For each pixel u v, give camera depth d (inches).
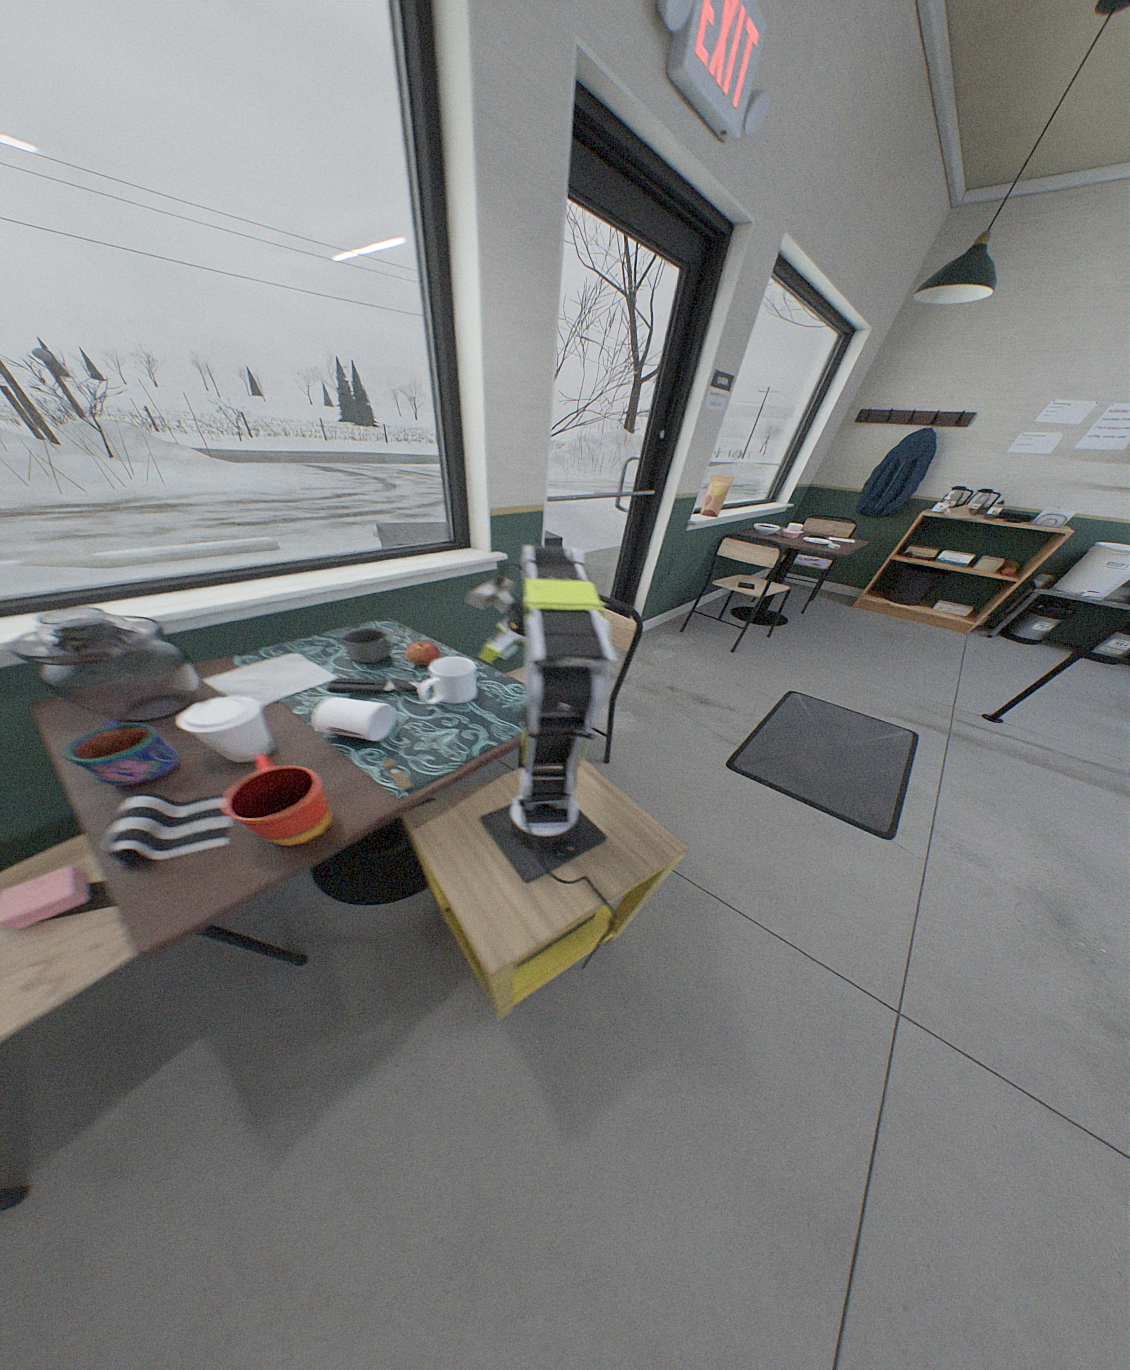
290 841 19.86
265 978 36.27
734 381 72.66
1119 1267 26.14
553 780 21.67
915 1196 28.09
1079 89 65.30
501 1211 26.35
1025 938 44.14
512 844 23.70
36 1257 23.81
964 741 74.97
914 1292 24.84
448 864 22.89
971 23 56.87
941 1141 30.46
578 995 36.81
